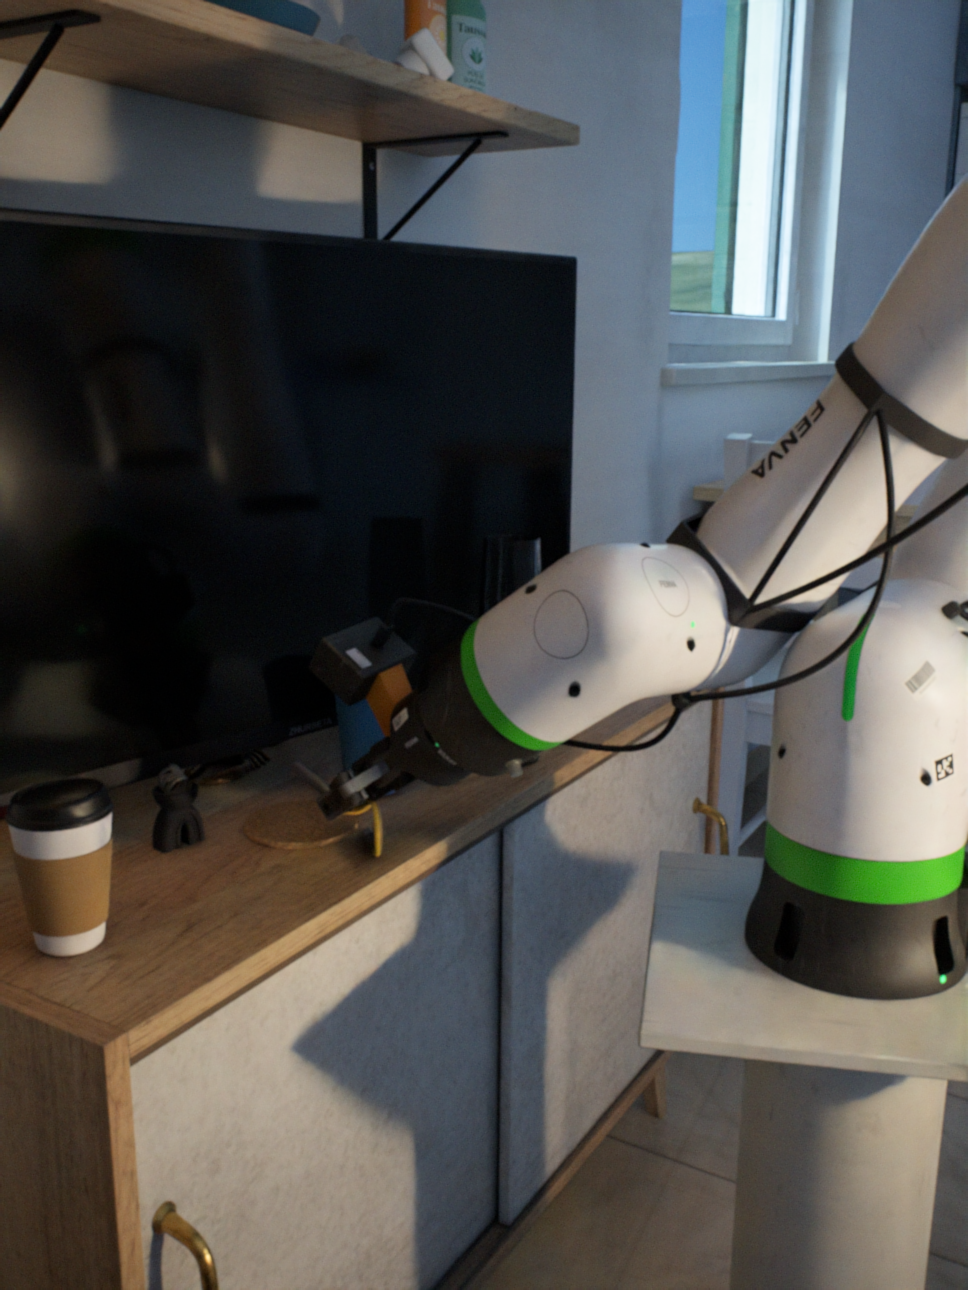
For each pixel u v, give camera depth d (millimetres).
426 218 1512
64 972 784
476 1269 1162
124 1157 729
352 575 1109
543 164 1735
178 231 924
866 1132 850
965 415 754
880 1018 798
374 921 974
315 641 1090
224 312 965
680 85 2155
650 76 1987
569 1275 1375
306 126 1279
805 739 818
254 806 1065
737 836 2034
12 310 842
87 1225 748
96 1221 742
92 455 903
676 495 2312
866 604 837
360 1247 1020
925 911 821
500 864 1144
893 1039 774
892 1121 850
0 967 790
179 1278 827
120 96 1092
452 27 1333
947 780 801
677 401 2257
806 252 2998
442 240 1547
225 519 998
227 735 1038
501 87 1617
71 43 927
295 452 1038
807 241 2992
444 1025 1093
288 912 869
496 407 1209
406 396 1119
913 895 814
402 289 1094
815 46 2892
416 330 1115
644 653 757
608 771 1284
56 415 878
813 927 835
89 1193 740
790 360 3071
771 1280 909
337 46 1016
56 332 867
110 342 899
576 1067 1315
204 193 1193
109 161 1091
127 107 1100
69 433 887
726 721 1999
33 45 934
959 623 848
